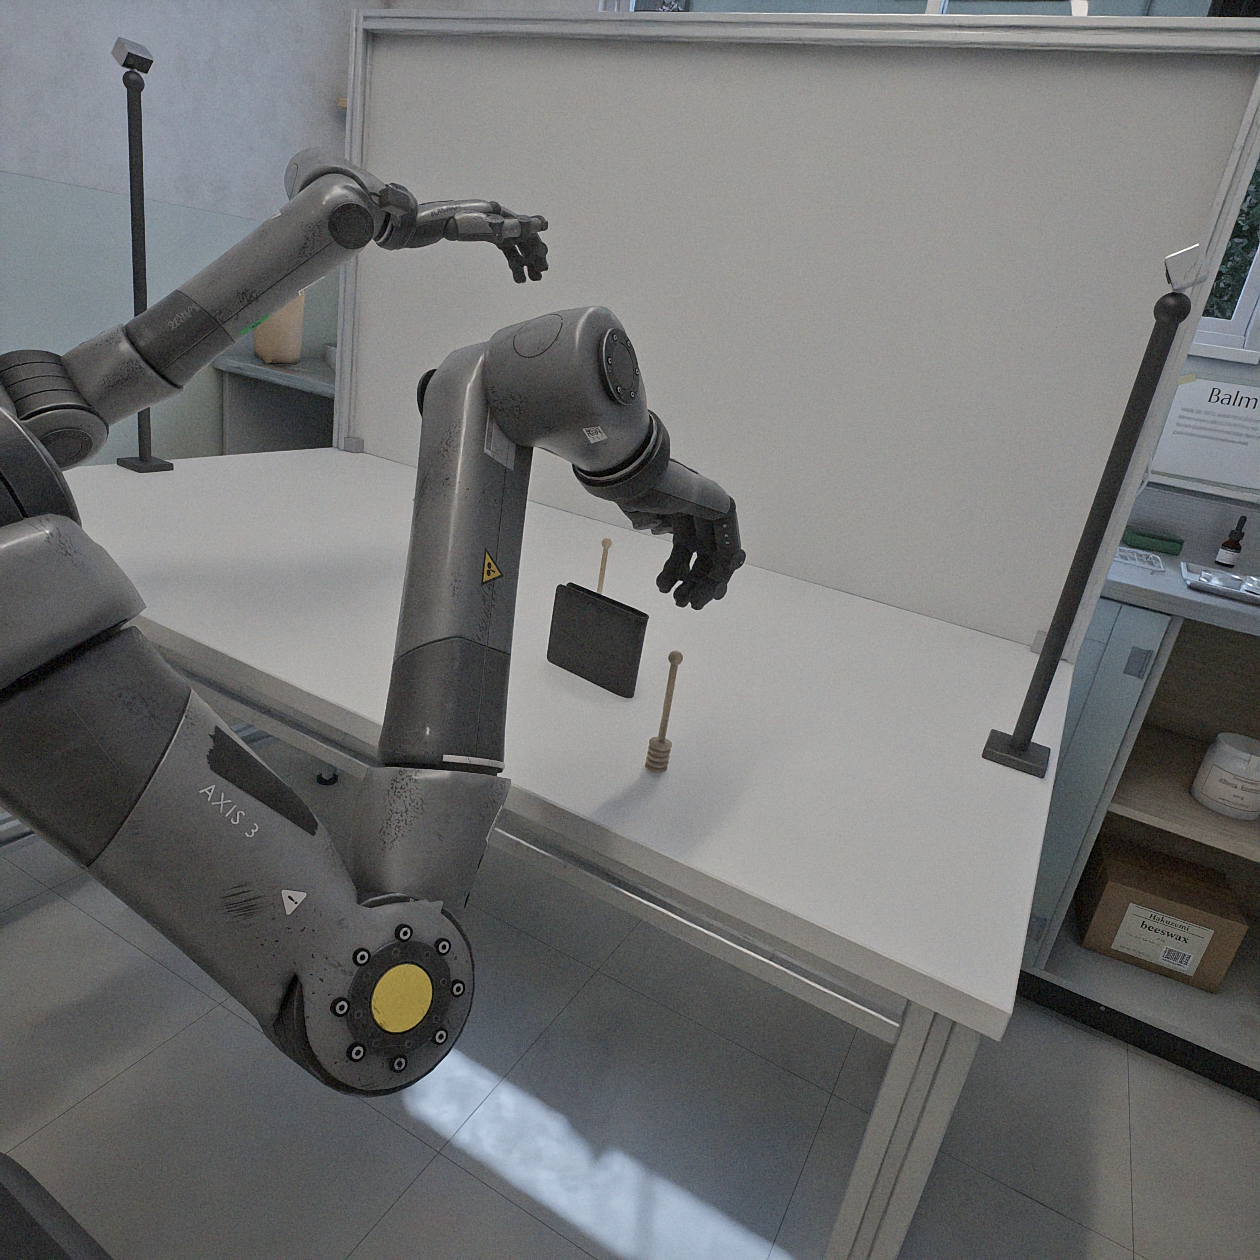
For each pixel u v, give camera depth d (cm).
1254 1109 155.5
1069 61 109.9
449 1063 138.0
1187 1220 132.4
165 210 205.4
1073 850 155.6
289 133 228.0
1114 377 115.3
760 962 64.1
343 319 173.2
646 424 53.8
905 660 113.4
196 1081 128.2
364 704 79.1
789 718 90.8
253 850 38.9
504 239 103.1
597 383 48.4
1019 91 113.2
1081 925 177.9
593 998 155.5
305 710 80.7
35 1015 134.3
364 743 79.4
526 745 76.7
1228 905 166.8
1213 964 165.2
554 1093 135.9
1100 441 117.8
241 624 91.2
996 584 128.3
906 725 93.8
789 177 129.2
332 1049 39.7
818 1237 120.8
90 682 35.7
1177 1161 142.3
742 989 163.5
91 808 35.9
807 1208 124.6
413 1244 111.6
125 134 193.0
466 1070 137.3
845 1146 135.1
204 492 135.3
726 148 132.5
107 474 136.2
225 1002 142.2
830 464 136.0
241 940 38.8
